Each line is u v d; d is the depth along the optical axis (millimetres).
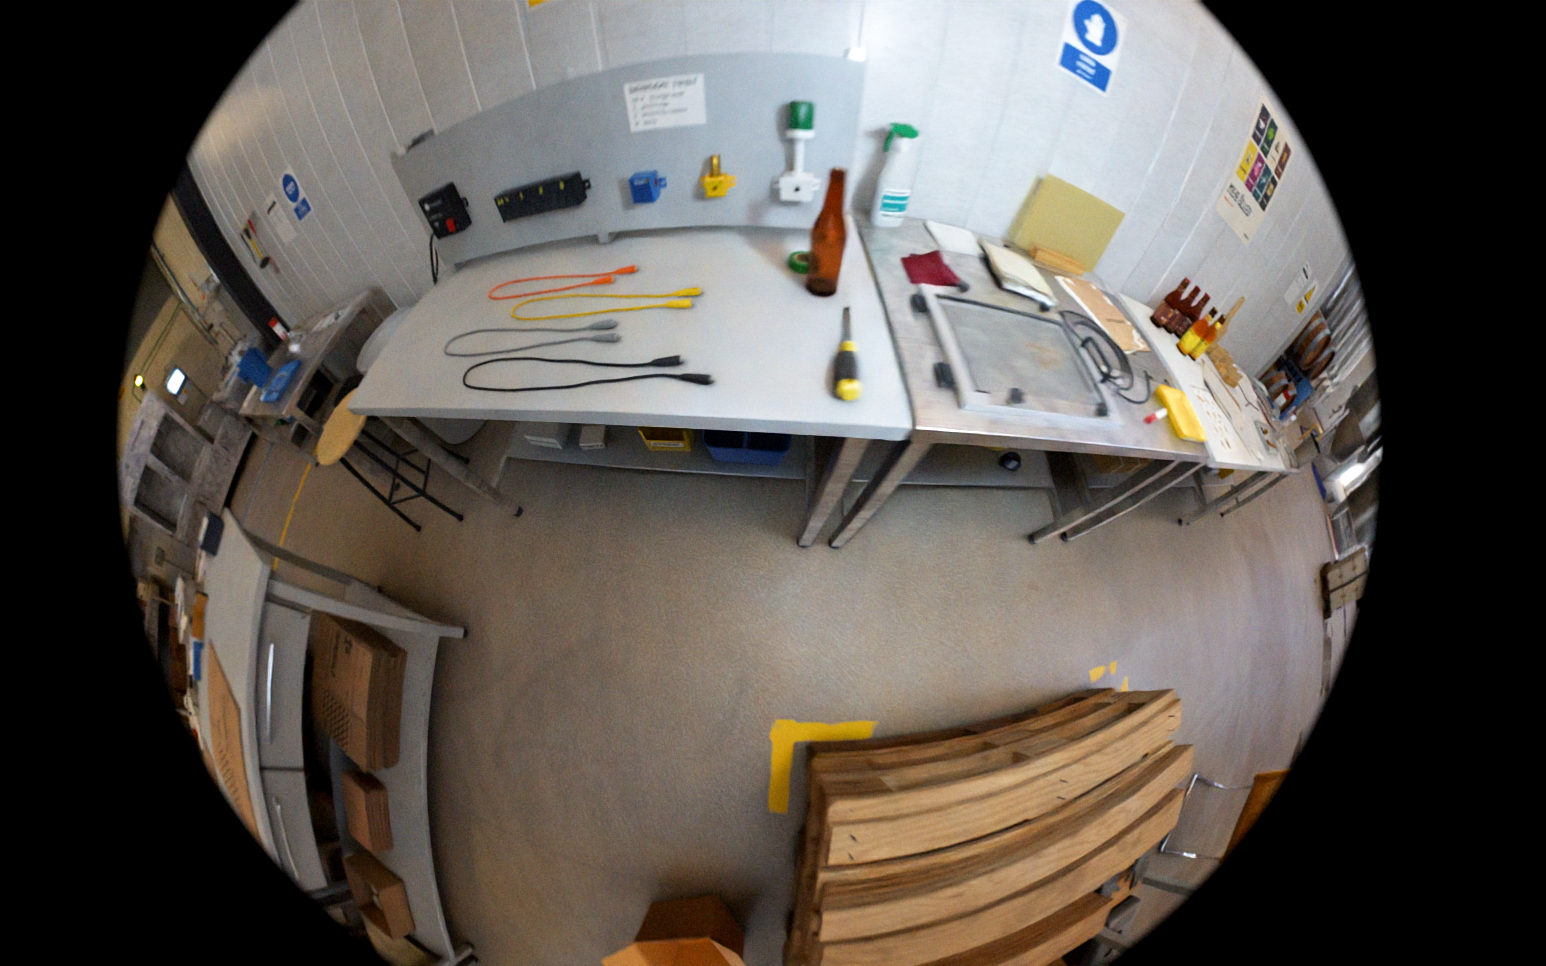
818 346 524
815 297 589
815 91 422
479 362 535
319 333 827
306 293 889
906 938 191
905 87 521
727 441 1133
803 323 552
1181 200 408
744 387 483
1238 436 449
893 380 489
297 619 316
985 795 408
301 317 1020
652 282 624
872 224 763
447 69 378
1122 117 335
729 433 1148
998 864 266
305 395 1459
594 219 667
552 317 581
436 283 737
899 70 486
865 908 255
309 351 762
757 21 425
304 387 676
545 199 572
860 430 462
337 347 1312
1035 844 274
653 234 736
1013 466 1030
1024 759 478
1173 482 591
